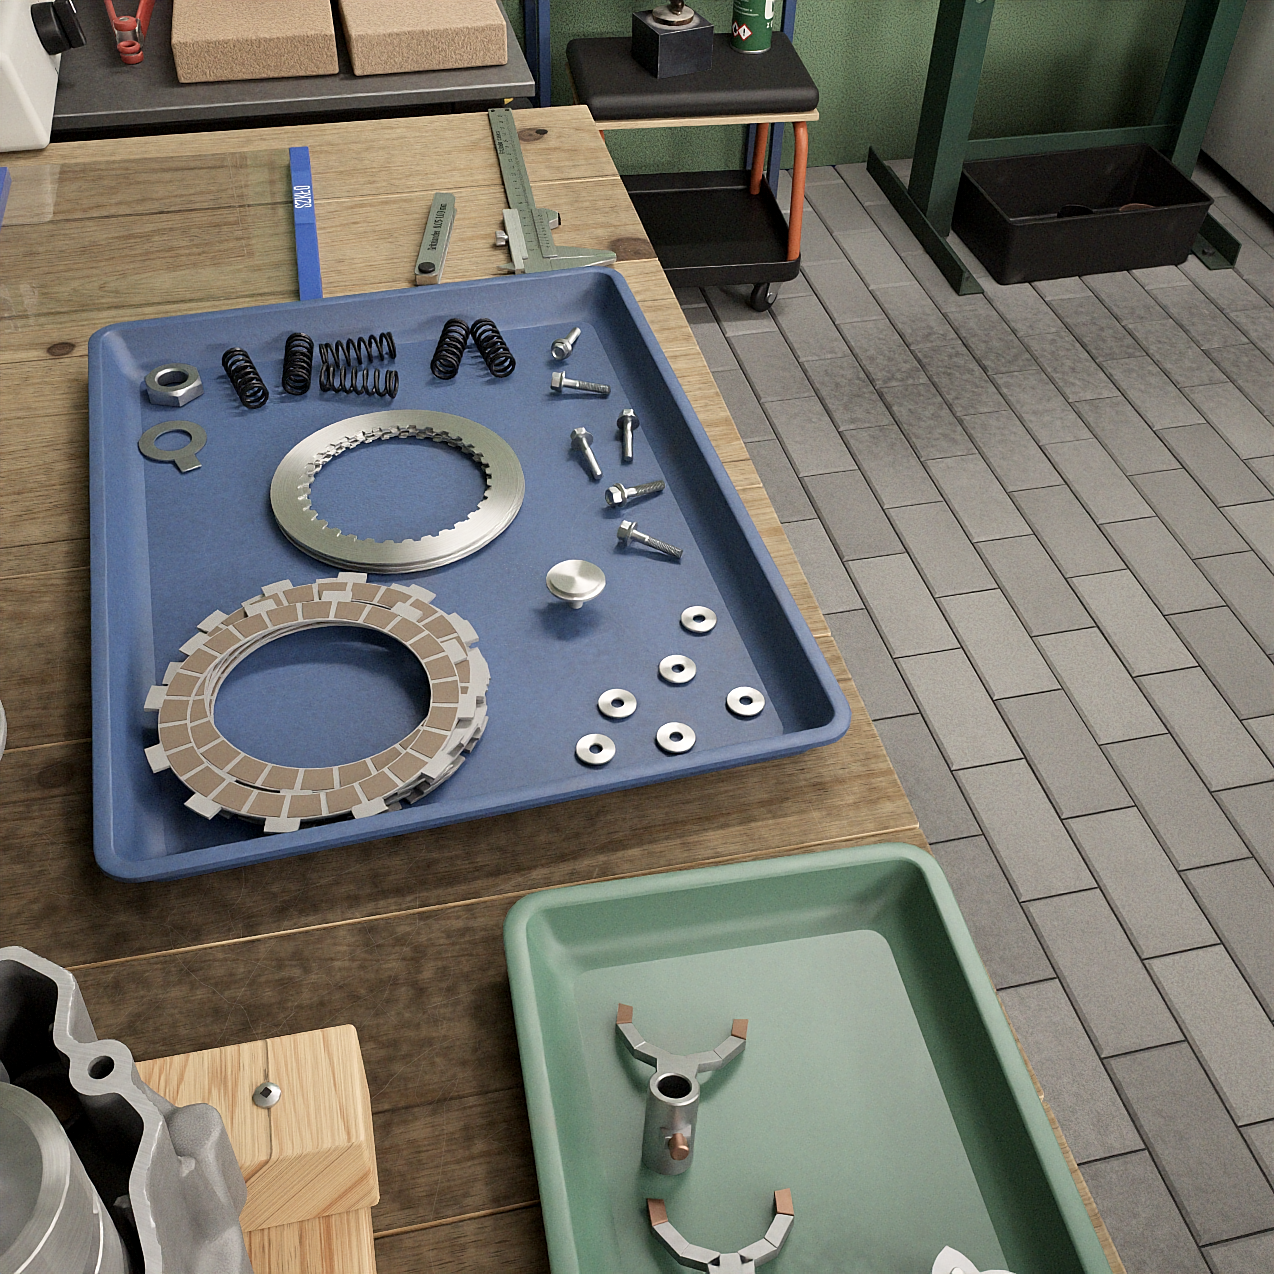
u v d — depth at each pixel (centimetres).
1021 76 288.2
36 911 51.5
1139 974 155.3
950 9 245.6
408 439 71.9
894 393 234.0
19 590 63.7
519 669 60.4
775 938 50.9
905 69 281.6
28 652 60.9
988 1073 45.8
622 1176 44.5
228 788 53.3
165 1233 30.4
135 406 73.2
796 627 59.5
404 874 53.0
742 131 283.1
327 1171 40.0
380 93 102.1
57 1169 24.8
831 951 50.6
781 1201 43.4
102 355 73.0
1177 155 270.0
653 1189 44.2
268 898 52.1
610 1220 43.4
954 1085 46.8
